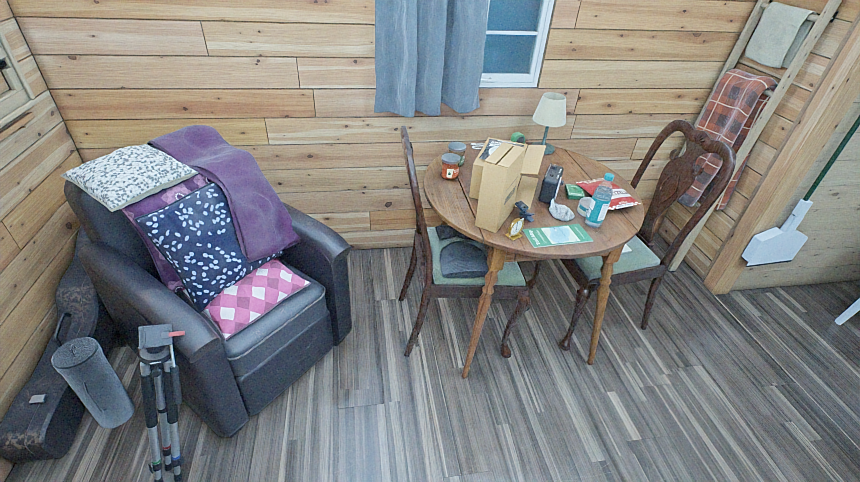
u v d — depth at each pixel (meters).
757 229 2.200
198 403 1.551
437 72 1.943
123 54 1.815
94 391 1.555
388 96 2.048
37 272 1.729
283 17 1.824
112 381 1.607
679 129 1.897
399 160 2.311
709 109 2.294
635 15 2.044
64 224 1.905
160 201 1.507
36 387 1.595
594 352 1.995
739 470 1.686
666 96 2.326
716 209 2.384
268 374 1.662
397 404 1.833
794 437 1.807
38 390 1.583
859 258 2.513
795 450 1.762
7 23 1.645
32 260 1.706
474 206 1.717
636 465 1.681
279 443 1.677
